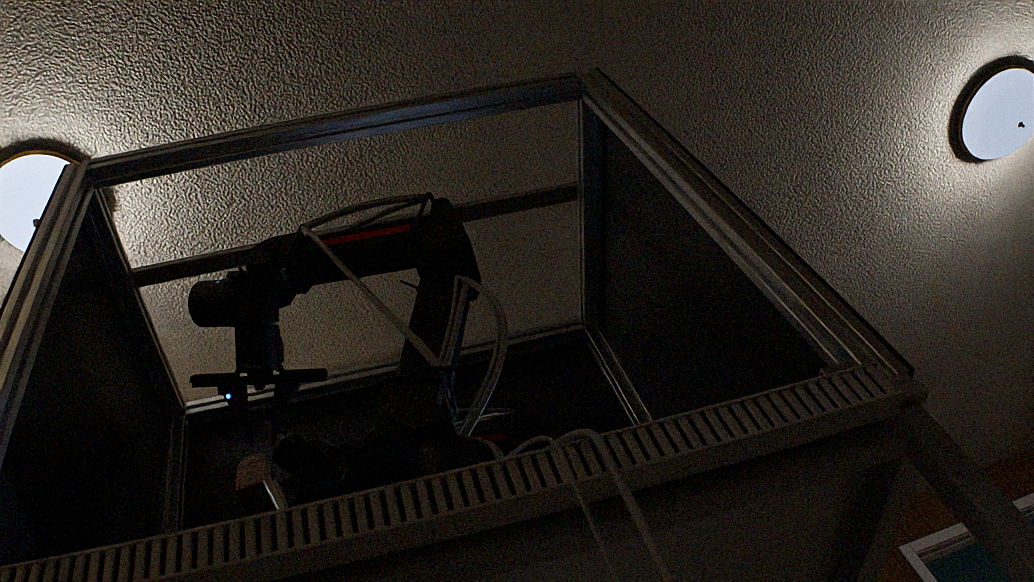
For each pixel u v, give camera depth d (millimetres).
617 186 1436
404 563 610
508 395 1608
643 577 746
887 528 760
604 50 2010
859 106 2306
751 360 1053
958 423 3427
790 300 847
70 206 1138
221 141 1281
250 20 1752
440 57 1915
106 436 1199
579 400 1580
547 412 1560
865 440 673
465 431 754
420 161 2056
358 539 587
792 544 786
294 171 1983
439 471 676
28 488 889
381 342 2348
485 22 1894
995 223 2752
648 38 2021
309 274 1028
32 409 951
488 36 1915
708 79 2131
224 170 1933
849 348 758
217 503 1424
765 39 2104
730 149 2277
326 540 584
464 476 628
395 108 1331
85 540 1021
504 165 2124
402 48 1879
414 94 1951
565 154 2152
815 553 810
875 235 2621
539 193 1536
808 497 744
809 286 848
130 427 1328
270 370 1000
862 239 2616
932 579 3307
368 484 1167
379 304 866
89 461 1105
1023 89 2314
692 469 642
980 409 3416
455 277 881
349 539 585
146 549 588
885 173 2479
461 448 700
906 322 2922
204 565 571
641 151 1188
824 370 739
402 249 998
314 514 606
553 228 2276
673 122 2179
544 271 2353
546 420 1542
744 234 938
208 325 1009
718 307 1123
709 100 2168
